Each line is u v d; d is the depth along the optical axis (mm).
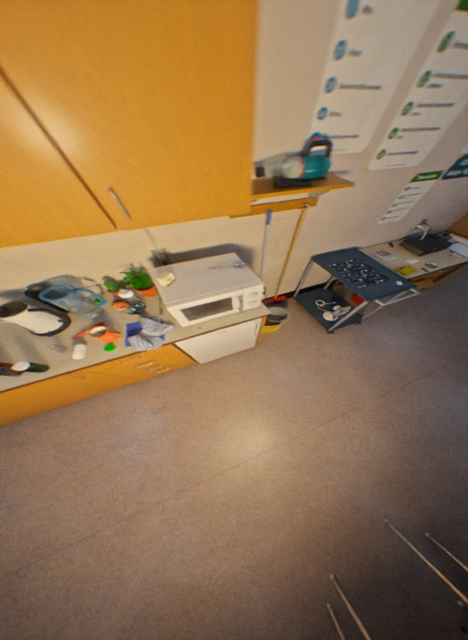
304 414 1550
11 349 935
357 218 1425
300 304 2145
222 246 1204
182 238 1048
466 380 1768
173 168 529
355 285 1418
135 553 1082
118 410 1525
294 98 683
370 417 1551
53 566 1045
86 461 1324
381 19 587
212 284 905
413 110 863
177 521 1163
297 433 1466
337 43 600
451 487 1300
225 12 345
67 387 1127
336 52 616
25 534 1112
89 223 580
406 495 1268
